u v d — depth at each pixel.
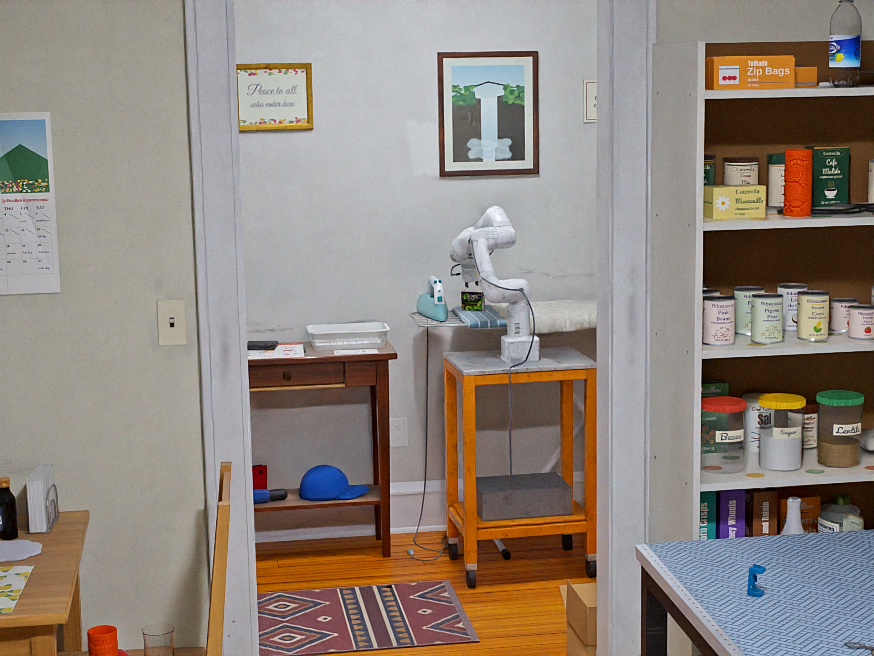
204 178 3.708
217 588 3.288
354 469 5.994
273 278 5.820
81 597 3.848
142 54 3.654
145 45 3.652
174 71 3.672
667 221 3.752
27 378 3.737
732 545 3.446
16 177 3.651
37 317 3.717
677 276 3.694
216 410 3.806
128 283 3.738
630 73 3.832
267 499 5.697
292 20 5.674
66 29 3.617
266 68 5.671
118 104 3.664
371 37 5.730
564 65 5.863
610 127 3.865
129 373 3.774
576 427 5.882
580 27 5.849
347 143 5.781
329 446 5.963
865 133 3.939
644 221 3.901
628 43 3.818
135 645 3.890
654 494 3.964
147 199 3.712
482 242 5.387
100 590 3.852
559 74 5.866
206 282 3.752
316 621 5.088
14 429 3.752
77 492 3.802
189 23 3.631
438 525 6.072
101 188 3.690
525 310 5.412
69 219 3.690
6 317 3.705
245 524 3.865
